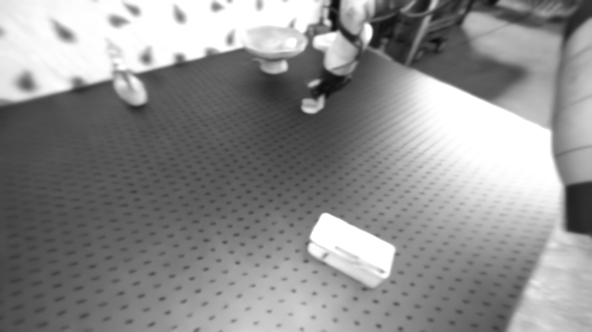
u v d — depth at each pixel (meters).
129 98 0.693
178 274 0.419
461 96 0.892
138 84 0.695
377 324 0.391
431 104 0.842
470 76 3.001
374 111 0.791
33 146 0.598
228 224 0.488
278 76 0.910
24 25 0.632
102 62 0.782
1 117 0.663
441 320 0.395
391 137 0.706
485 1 5.527
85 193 0.517
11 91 0.690
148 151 0.610
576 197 0.125
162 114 0.714
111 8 0.718
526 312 1.223
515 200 0.575
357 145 0.673
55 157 0.579
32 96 0.725
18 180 0.529
